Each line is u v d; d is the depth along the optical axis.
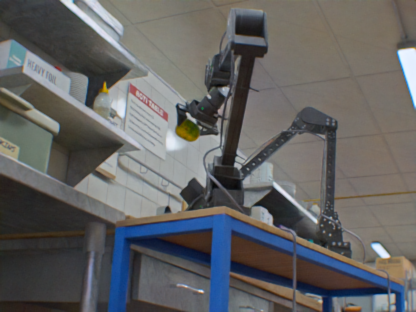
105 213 1.452
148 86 3.282
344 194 7.651
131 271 1.603
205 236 1.441
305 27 4.086
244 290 2.252
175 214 1.306
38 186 1.241
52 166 2.478
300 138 5.957
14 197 1.300
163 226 1.317
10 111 1.517
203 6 3.902
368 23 3.999
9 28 2.314
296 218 4.830
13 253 1.749
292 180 7.186
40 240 1.666
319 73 4.689
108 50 2.465
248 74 1.391
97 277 1.445
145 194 3.139
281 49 4.375
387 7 3.813
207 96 1.856
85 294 1.421
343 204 8.079
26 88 2.000
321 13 3.910
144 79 3.250
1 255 1.783
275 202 4.457
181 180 3.525
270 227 1.376
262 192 4.170
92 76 2.687
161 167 3.324
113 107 2.945
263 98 5.153
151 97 3.300
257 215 4.100
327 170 2.091
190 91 5.082
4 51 2.017
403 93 4.939
